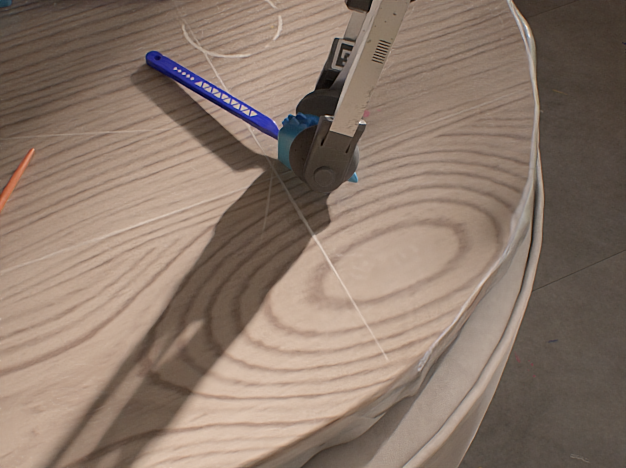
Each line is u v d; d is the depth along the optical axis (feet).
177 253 2.018
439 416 1.965
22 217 2.056
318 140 1.956
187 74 2.261
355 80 1.833
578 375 4.744
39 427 1.799
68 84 2.267
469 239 2.063
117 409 1.822
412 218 2.087
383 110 2.256
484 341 2.059
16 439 1.784
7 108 2.222
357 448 1.903
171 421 1.813
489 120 2.249
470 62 2.349
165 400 1.836
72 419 1.809
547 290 5.007
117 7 2.413
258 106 2.249
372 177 2.145
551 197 5.339
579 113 5.686
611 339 4.860
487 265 2.028
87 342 1.898
